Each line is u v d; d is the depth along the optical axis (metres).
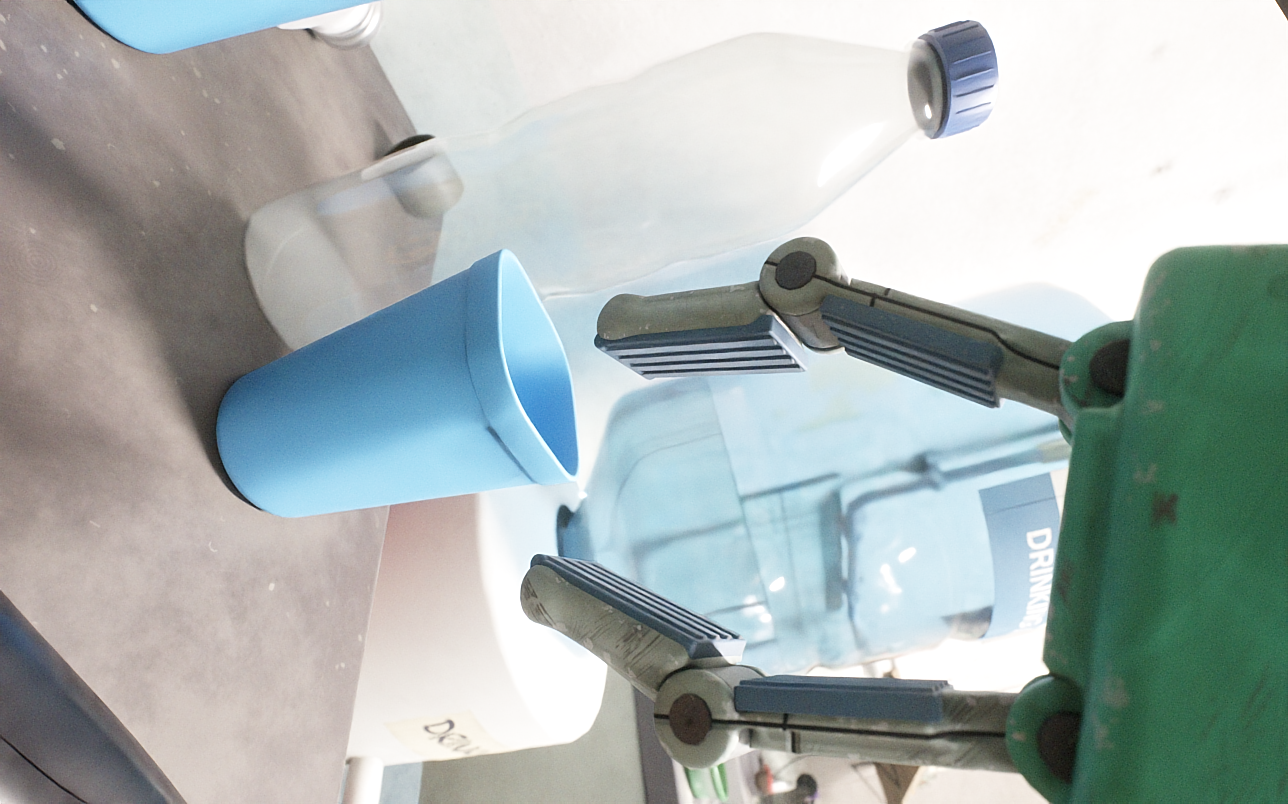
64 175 0.154
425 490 0.182
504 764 0.745
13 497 0.124
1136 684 0.058
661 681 0.103
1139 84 0.487
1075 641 0.066
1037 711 0.073
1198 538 0.059
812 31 0.435
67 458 0.137
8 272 0.134
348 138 0.316
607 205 0.521
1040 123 0.505
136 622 0.142
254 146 0.236
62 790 0.091
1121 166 0.544
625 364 0.141
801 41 0.439
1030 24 0.445
